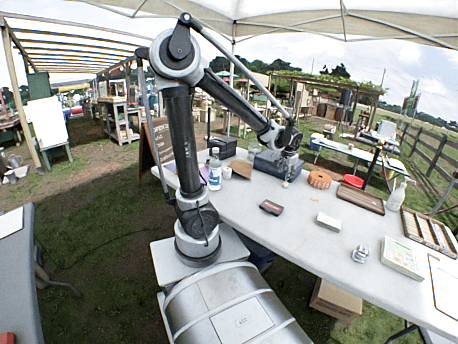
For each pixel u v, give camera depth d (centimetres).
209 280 51.2
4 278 30.0
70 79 660.5
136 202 188.3
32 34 174.0
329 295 88.8
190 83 39.3
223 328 38.0
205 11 145.6
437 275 38.3
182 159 47.0
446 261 42.0
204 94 1057.0
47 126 217.1
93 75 745.7
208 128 285.5
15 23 128.5
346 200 85.0
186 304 46.2
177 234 59.7
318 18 122.2
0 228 44.6
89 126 549.2
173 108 39.8
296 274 120.6
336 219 68.5
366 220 70.9
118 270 111.7
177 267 62.2
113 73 526.0
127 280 106.0
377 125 679.6
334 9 110.0
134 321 81.5
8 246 39.7
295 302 100.0
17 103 160.2
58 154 290.0
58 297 79.9
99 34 235.3
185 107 40.7
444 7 53.8
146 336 74.9
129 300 93.1
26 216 55.1
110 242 134.0
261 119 53.1
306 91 721.7
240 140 423.3
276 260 132.9
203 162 119.2
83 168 253.1
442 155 271.3
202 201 54.0
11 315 23.1
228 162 121.5
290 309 95.7
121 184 219.5
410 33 80.2
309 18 127.8
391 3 75.0
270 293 52.7
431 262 43.8
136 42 306.6
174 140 44.5
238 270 56.5
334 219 68.5
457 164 209.7
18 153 304.9
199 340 36.9
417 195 231.2
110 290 96.2
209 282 50.6
